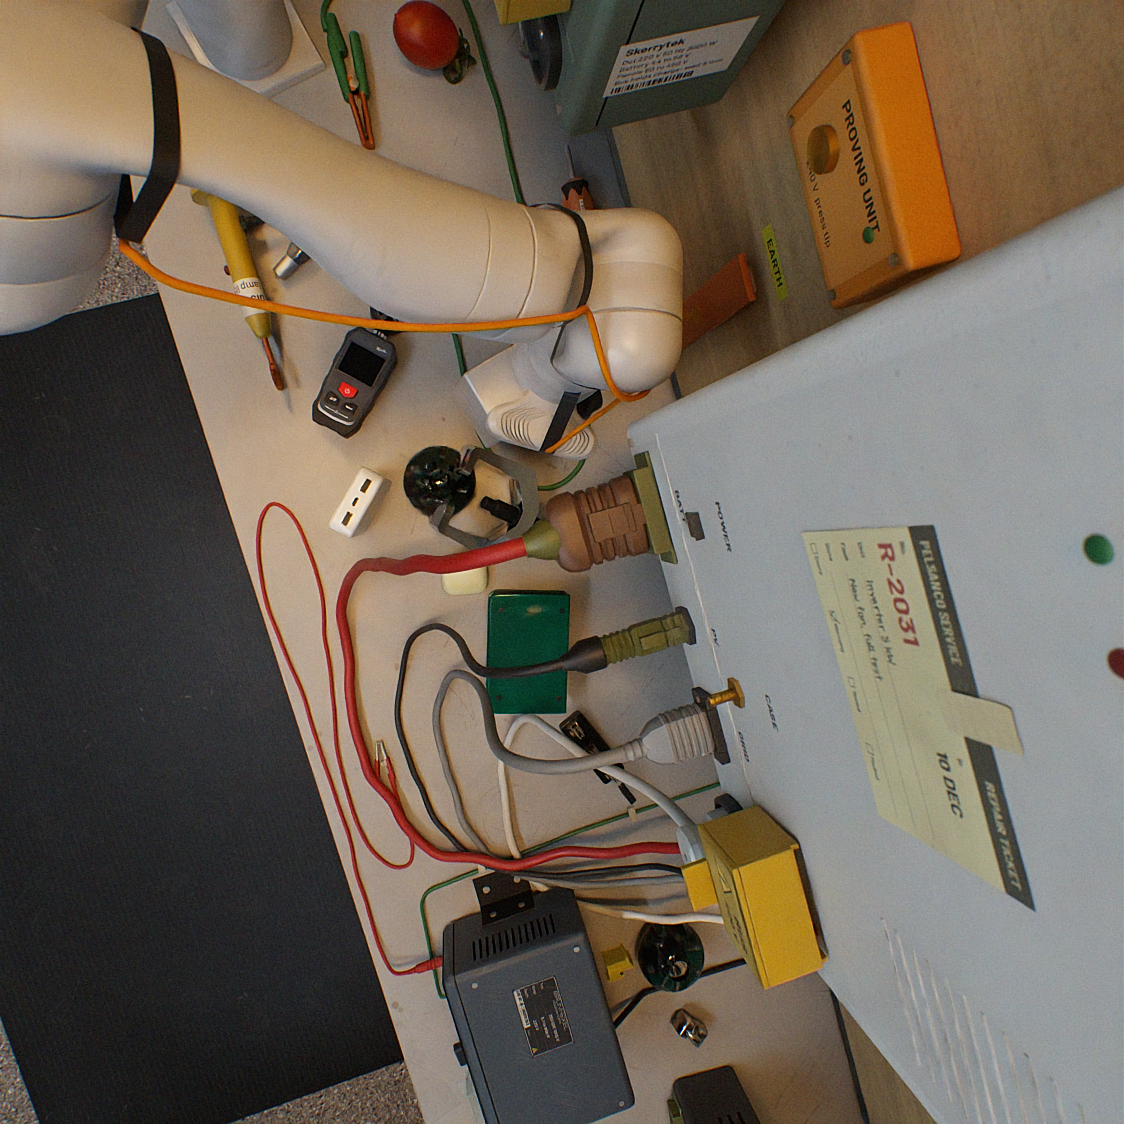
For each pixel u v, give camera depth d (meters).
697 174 0.610
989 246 0.342
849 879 0.305
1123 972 0.165
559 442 0.595
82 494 1.523
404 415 0.820
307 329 0.802
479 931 0.814
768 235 0.528
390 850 0.844
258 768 1.598
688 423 0.339
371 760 0.836
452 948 0.796
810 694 0.290
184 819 1.584
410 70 0.801
